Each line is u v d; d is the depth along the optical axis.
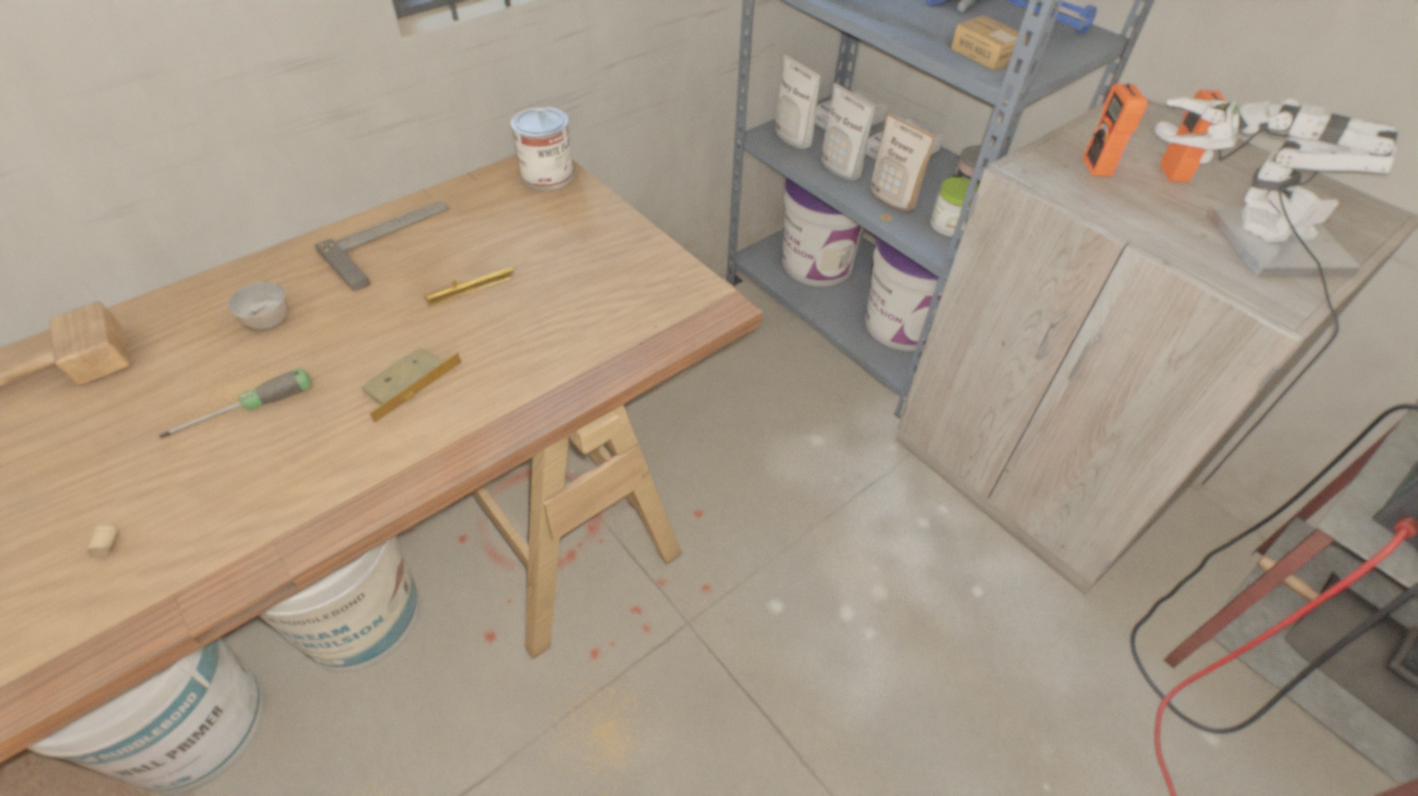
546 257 1.409
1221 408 1.287
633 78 1.784
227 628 0.954
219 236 1.397
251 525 1.023
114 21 1.120
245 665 1.546
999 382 1.652
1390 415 1.552
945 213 1.785
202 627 0.928
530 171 1.522
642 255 1.420
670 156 2.013
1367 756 1.404
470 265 1.389
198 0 1.169
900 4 1.682
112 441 1.109
